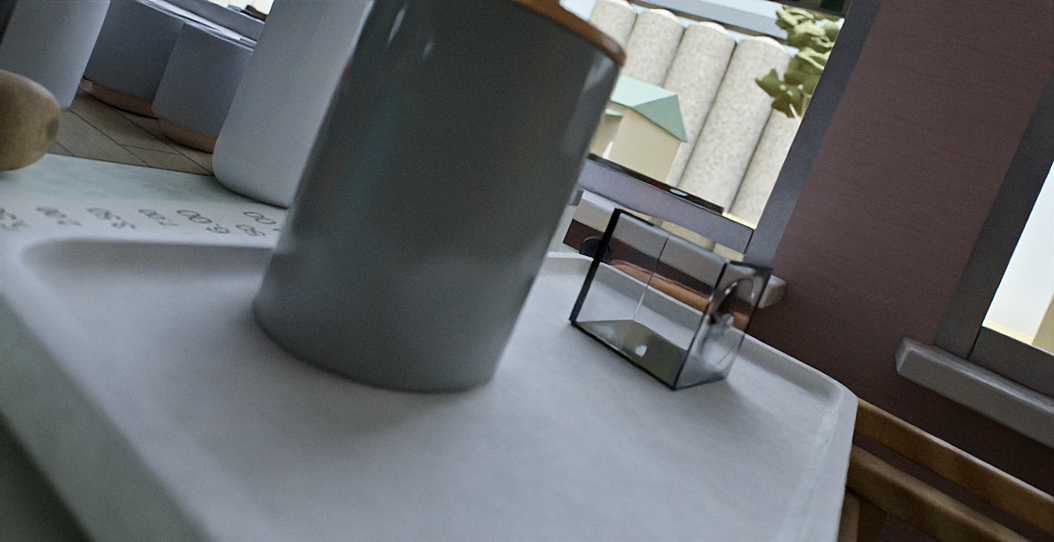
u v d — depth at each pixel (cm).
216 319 19.7
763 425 31.2
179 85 44.2
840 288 71.3
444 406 20.1
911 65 71.5
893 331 68.4
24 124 27.0
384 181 18.8
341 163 19.3
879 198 70.9
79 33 35.3
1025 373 66.4
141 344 16.8
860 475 36.9
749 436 28.8
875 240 70.5
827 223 72.9
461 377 21.1
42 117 27.7
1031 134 69.3
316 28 38.4
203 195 36.6
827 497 21.9
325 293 19.0
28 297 14.4
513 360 26.3
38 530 12.3
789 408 36.1
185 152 44.0
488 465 17.8
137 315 18.1
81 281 18.5
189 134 45.2
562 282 44.3
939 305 66.8
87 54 36.8
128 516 11.1
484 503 16.0
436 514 14.8
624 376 30.0
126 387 12.8
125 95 48.0
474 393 21.8
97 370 12.9
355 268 18.9
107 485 11.5
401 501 14.8
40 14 33.1
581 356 30.3
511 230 20.5
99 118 43.7
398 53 18.9
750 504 22.0
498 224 20.0
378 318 19.1
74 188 29.9
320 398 17.7
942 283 67.0
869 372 68.8
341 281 19.0
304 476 14.3
